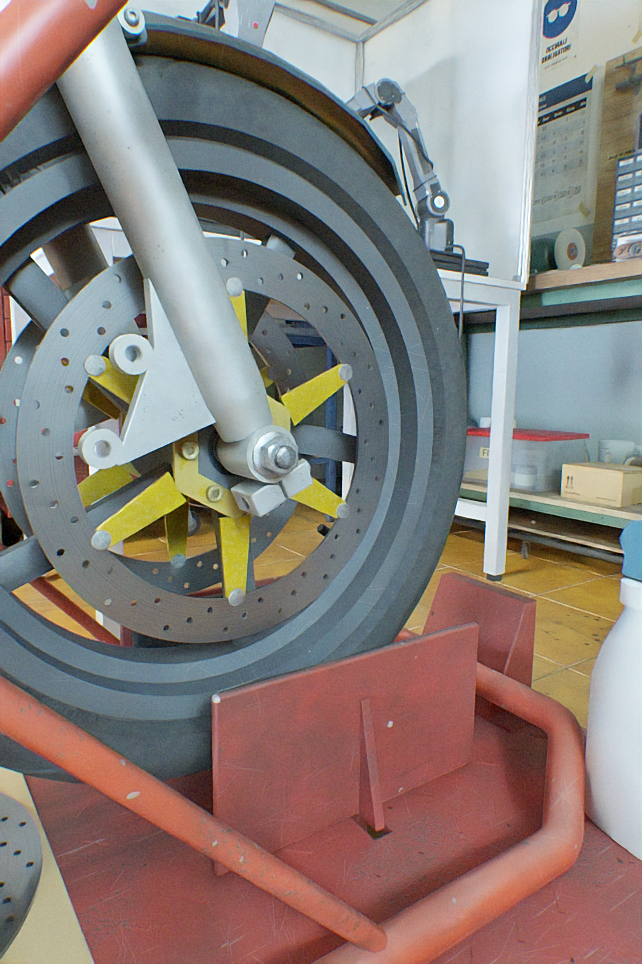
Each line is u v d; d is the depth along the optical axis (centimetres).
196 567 64.5
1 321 194.3
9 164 40.3
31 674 45.8
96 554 45.8
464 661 61.4
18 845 51.3
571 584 189.4
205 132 47.6
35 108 40.6
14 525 239.1
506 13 179.5
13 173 41.1
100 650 52.7
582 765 56.2
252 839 50.1
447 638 59.7
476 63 189.4
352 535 58.7
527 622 74.3
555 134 252.3
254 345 64.8
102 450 119.1
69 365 43.1
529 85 172.7
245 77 56.1
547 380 264.2
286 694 50.1
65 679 47.3
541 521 227.8
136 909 46.2
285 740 50.6
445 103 200.5
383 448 59.4
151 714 51.5
